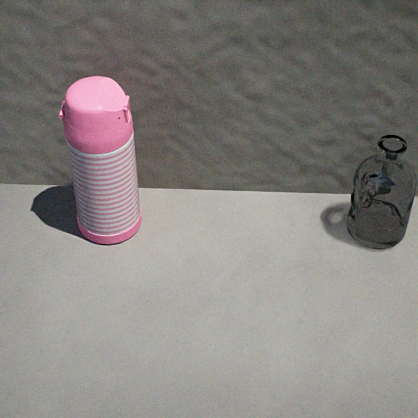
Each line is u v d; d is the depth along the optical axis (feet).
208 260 3.097
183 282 3.026
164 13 2.784
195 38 2.848
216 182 3.317
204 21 2.799
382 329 2.885
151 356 2.810
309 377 2.754
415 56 2.861
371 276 3.045
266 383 2.738
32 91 3.037
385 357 2.807
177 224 3.221
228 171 3.273
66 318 2.917
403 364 2.788
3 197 3.320
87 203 3.011
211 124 3.110
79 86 2.792
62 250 3.130
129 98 3.041
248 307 2.950
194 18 2.793
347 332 2.877
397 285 3.017
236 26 2.808
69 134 2.820
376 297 2.980
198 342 2.849
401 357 2.807
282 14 2.768
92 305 2.955
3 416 2.654
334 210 3.271
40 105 3.081
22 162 3.285
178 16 2.790
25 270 3.064
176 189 3.350
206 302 2.965
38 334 2.870
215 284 3.020
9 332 2.876
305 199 3.312
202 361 2.796
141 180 3.326
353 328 2.888
